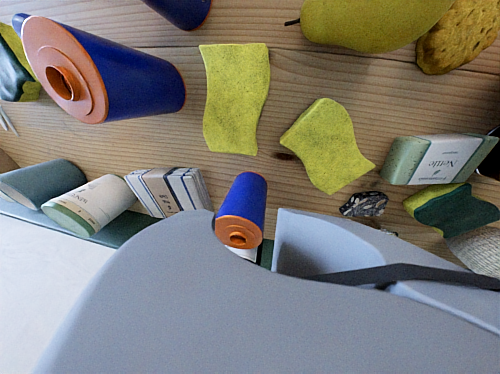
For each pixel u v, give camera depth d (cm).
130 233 27.3
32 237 25.5
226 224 13.2
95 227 21.0
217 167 21.1
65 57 6.7
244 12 11.0
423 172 13.7
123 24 12.6
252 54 10.7
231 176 21.6
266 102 14.9
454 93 11.5
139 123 18.8
